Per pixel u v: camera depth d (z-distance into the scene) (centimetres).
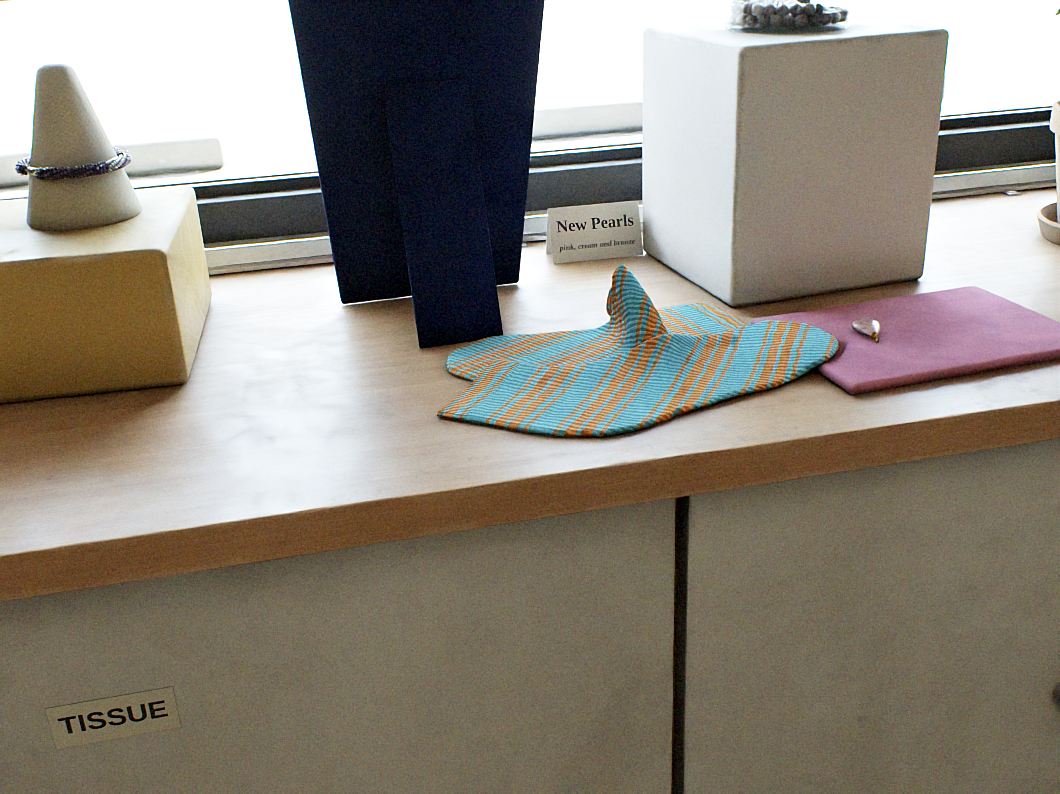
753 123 81.0
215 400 74.5
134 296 73.8
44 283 72.4
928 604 74.9
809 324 80.9
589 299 90.4
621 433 67.1
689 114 87.9
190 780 66.8
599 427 67.1
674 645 73.6
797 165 83.4
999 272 92.3
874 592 73.4
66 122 77.3
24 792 64.4
